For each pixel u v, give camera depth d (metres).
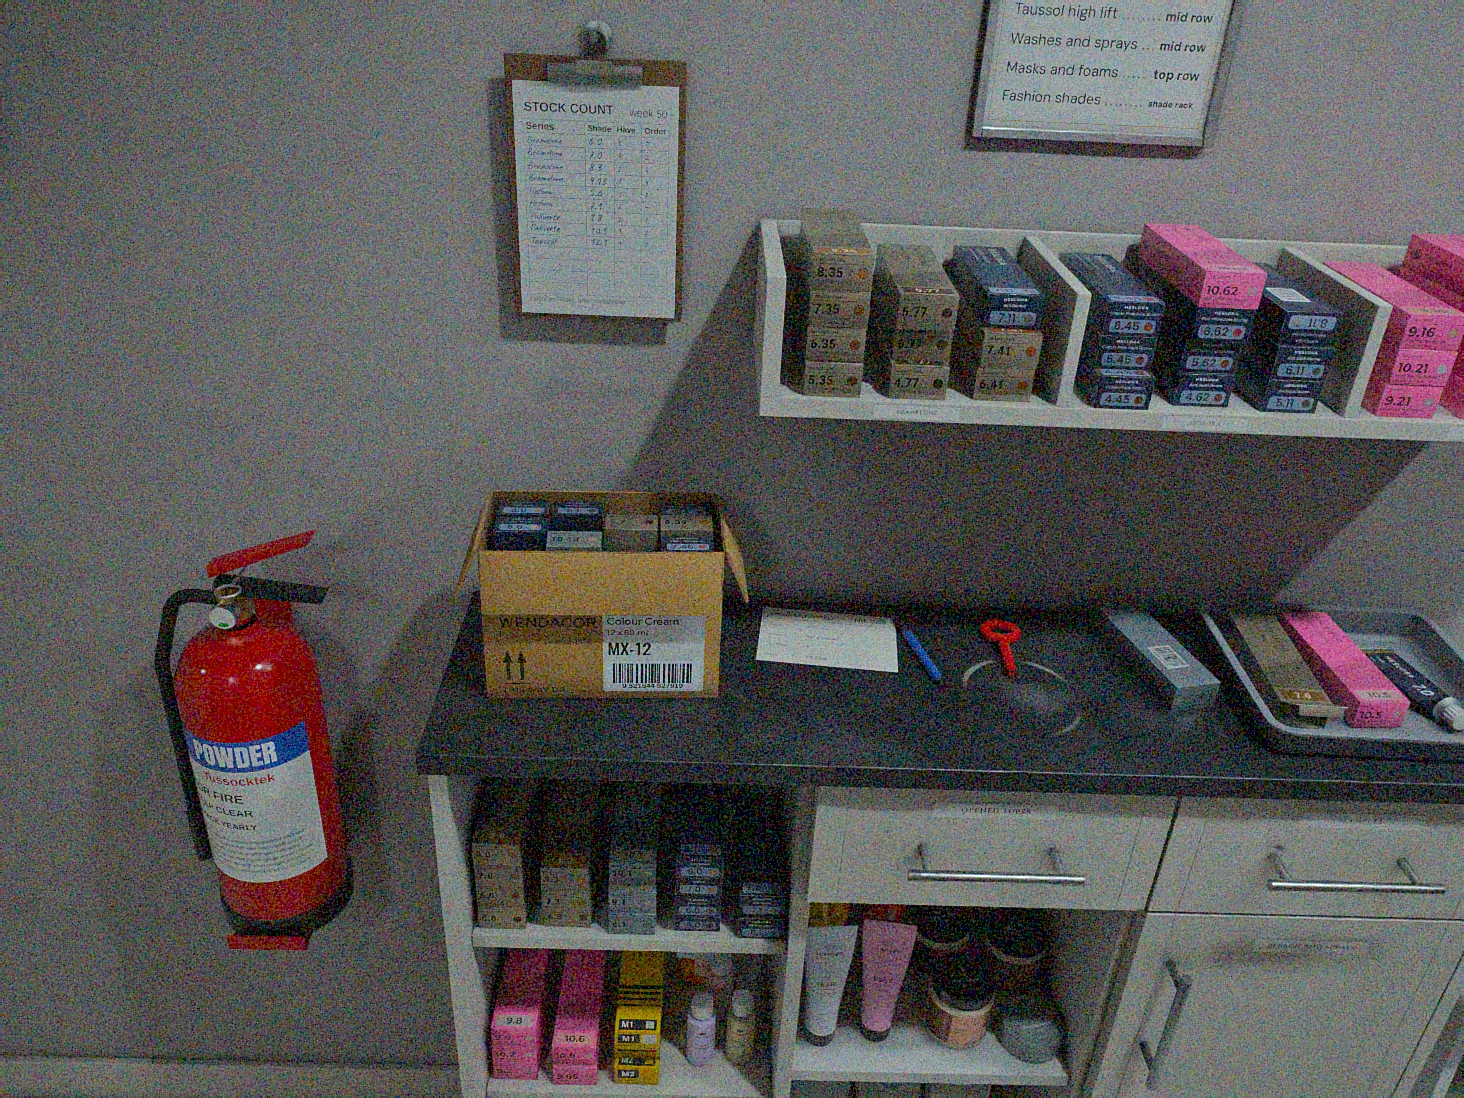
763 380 0.985
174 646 1.353
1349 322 1.002
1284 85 1.061
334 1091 1.732
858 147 1.085
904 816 1.108
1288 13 1.031
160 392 1.199
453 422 1.218
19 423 1.215
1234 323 0.977
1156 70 1.049
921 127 1.076
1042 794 1.096
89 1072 1.706
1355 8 1.030
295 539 1.172
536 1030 1.339
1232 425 1.008
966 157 1.090
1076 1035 1.339
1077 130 1.074
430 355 1.181
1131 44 1.039
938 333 0.987
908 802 1.099
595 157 1.065
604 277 1.120
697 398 1.206
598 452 1.236
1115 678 1.205
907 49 1.043
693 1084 1.377
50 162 1.086
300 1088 1.728
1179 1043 1.272
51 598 1.320
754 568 1.307
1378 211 1.117
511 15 1.028
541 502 1.146
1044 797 1.097
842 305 0.963
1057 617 1.306
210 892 1.547
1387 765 1.098
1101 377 0.988
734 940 1.241
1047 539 1.292
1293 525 1.285
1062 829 1.117
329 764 1.320
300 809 1.284
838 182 1.100
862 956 1.339
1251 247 1.125
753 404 1.210
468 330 1.169
